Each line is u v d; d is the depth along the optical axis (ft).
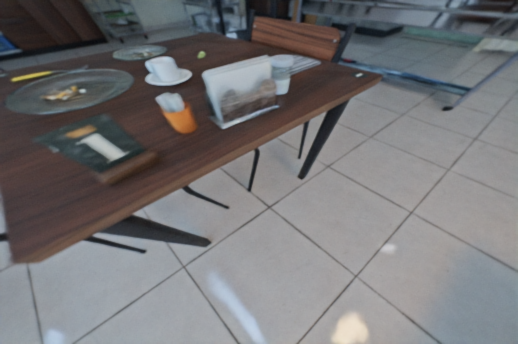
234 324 2.171
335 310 2.241
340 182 3.524
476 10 3.573
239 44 2.206
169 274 2.533
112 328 2.167
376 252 2.674
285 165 3.842
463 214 3.042
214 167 0.962
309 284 2.425
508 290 2.342
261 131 1.070
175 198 3.352
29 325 2.199
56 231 0.688
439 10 3.866
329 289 2.384
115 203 0.765
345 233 2.867
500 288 2.358
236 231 2.920
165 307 2.291
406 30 10.399
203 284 2.447
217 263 2.615
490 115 4.904
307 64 1.722
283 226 2.961
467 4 3.594
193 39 2.387
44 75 1.683
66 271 2.582
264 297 2.340
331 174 3.659
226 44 2.216
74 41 9.232
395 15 4.385
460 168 3.701
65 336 2.128
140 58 1.941
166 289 2.417
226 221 3.036
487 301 2.272
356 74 1.570
